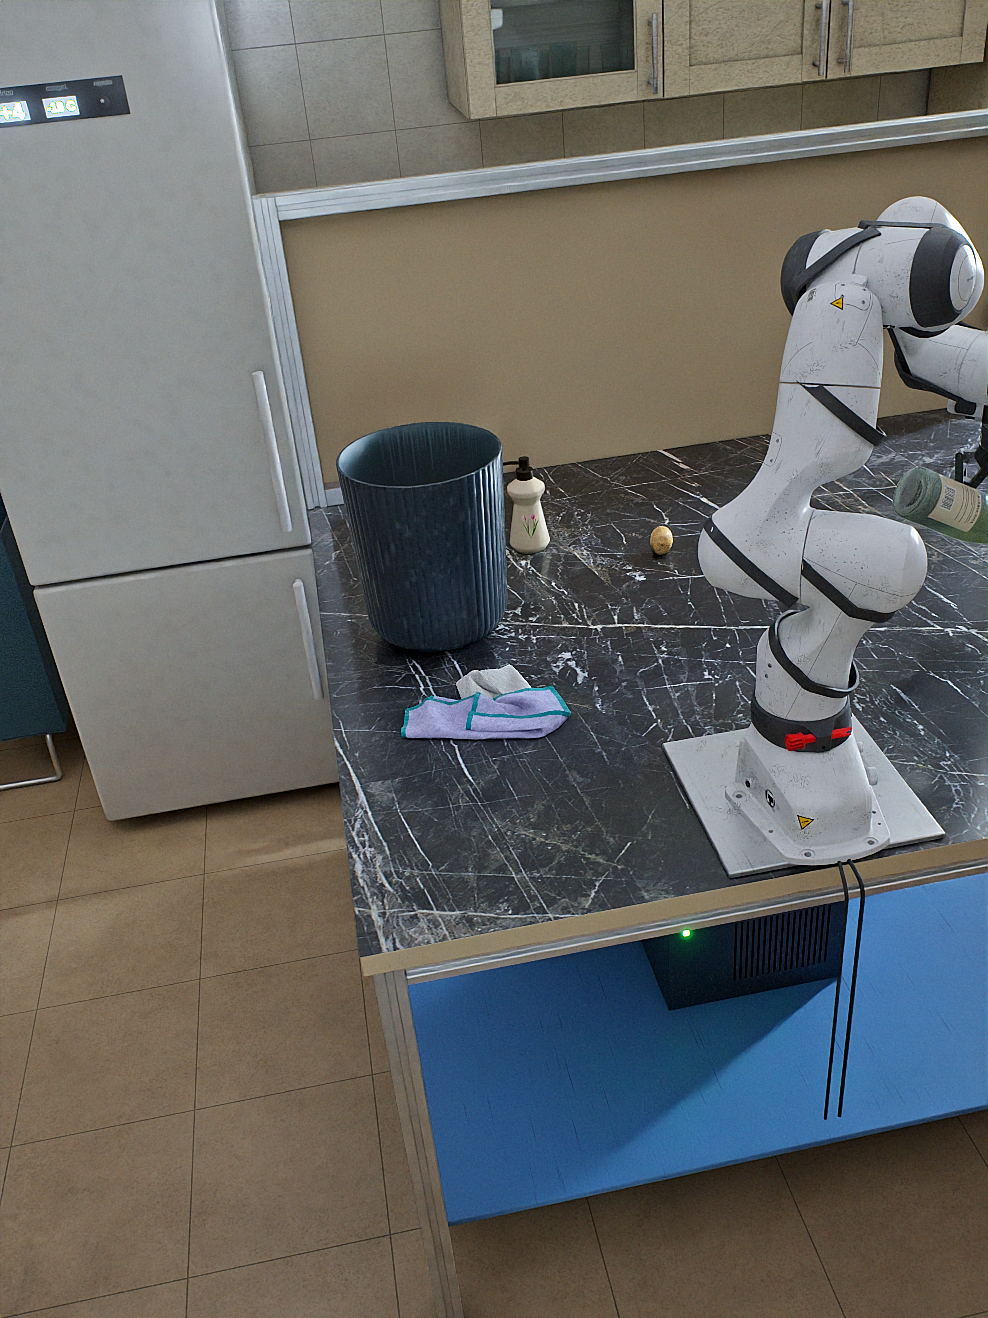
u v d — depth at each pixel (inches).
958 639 73.22
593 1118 74.26
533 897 57.27
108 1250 79.28
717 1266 75.16
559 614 79.47
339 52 107.72
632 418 99.25
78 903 107.91
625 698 70.68
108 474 97.42
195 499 99.82
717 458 98.78
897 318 53.31
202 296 91.67
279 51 106.84
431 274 90.34
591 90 100.86
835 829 57.16
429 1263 68.36
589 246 91.41
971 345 65.58
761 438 101.56
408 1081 60.78
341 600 83.40
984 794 61.00
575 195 89.31
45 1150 86.20
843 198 93.07
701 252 93.21
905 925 85.69
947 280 51.21
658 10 98.65
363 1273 76.58
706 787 62.59
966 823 59.28
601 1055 78.21
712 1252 75.95
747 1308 72.82
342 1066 90.42
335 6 105.83
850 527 52.97
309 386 93.00
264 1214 80.60
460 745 68.02
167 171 86.82
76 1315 75.71
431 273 90.30
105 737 109.87
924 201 55.46
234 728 111.84
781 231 93.51
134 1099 89.35
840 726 57.79
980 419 71.61
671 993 79.97
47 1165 85.13
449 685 73.31
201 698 109.58
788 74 103.02
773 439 53.85
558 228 90.31
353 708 72.01
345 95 109.58
